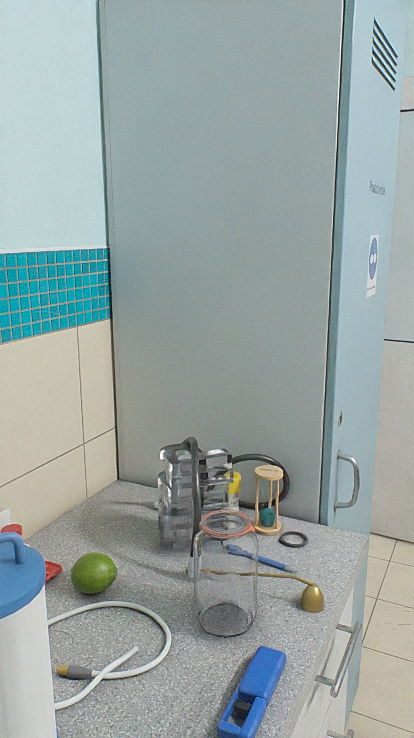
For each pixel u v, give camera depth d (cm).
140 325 122.4
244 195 106.2
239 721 68.0
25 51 96.6
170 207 113.3
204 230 111.2
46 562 99.1
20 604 53.7
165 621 85.2
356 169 103.5
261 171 103.8
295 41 96.5
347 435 121.1
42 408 109.3
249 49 100.0
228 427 118.4
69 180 109.6
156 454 128.0
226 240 109.6
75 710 69.6
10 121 95.3
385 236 136.3
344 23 92.9
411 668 195.2
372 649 204.2
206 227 110.9
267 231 105.7
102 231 120.3
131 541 106.9
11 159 96.3
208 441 121.3
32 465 108.5
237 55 101.2
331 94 95.8
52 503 114.8
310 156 99.5
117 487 129.1
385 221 134.3
